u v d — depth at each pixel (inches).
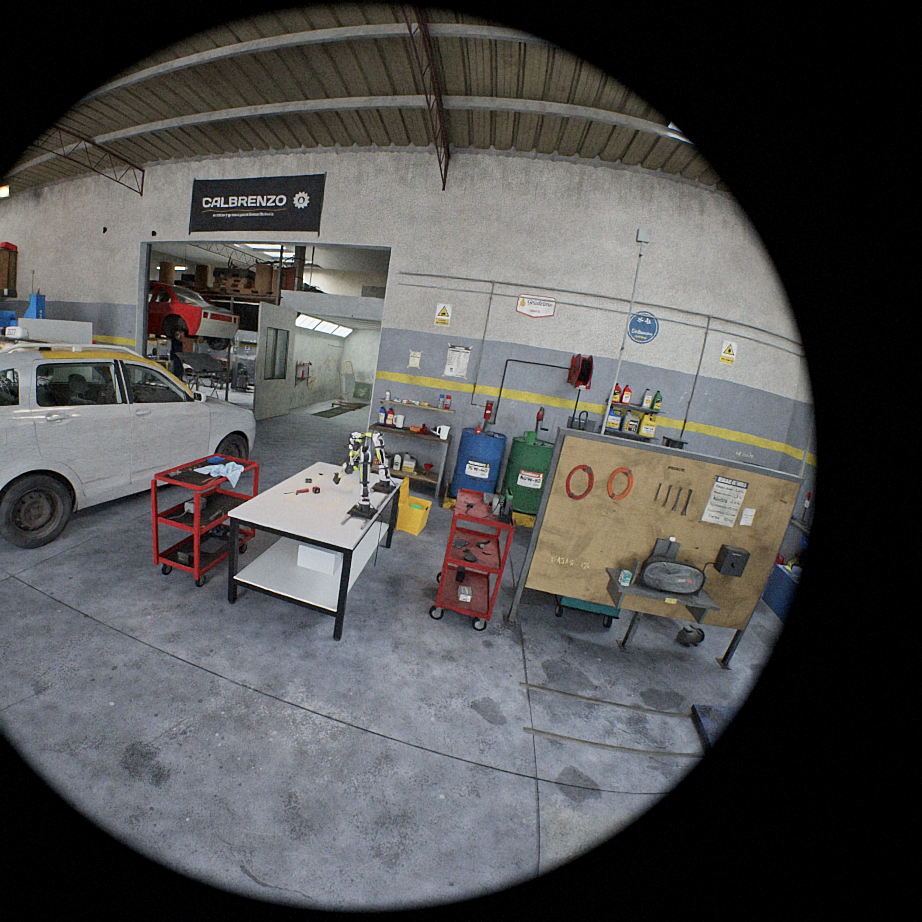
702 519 94.34
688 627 111.00
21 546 112.57
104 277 270.36
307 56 136.42
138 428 145.52
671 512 96.42
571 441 100.28
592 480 100.74
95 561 117.53
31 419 109.62
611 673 97.73
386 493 131.46
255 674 86.30
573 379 192.63
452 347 214.97
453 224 201.12
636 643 110.89
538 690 90.67
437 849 54.01
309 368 483.09
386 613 114.63
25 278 294.87
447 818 59.50
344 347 588.19
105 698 72.41
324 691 84.45
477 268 202.77
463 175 194.09
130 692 75.26
